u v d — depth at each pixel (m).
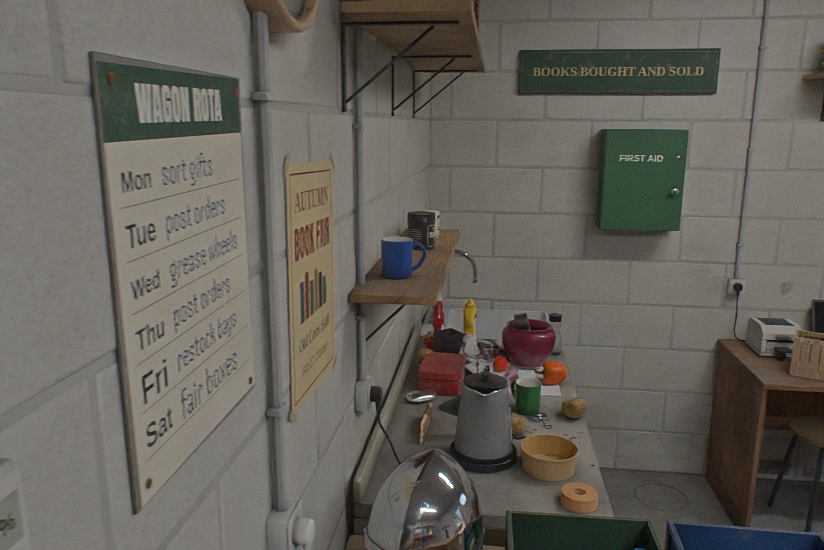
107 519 0.583
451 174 3.309
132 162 0.590
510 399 2.182
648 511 3.149
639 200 3.078
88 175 0.537
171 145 0.660
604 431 3.500
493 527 1.549
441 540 1.171
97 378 0.561
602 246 3.294
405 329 2.573
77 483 0.536
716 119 3.106
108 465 0.579
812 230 3.158
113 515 0.590
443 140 3.277
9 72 0.448
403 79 2.300
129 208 0.587
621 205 3.093
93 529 0.560
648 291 3.314
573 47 3.113
